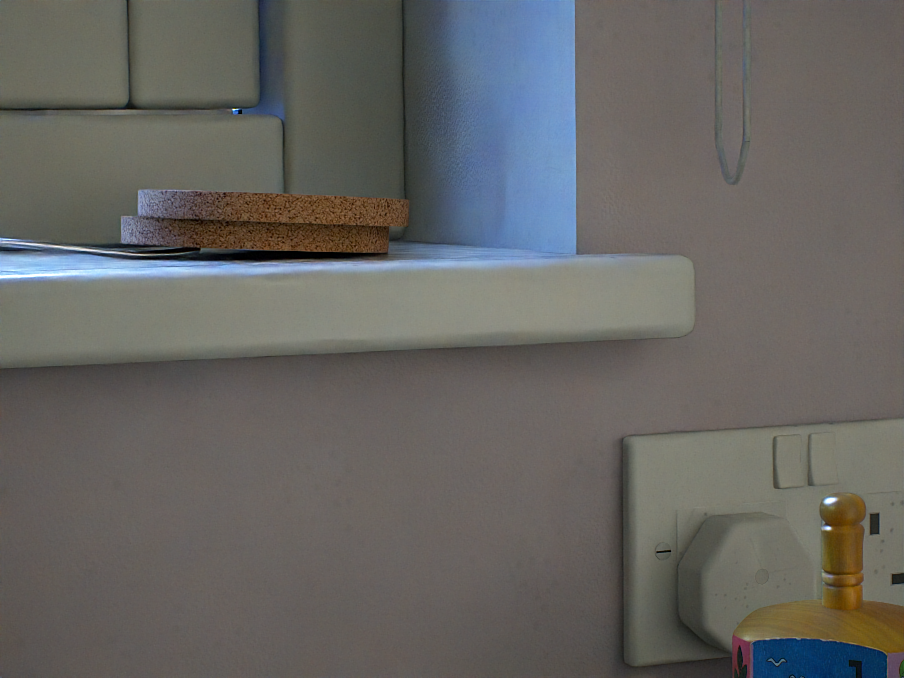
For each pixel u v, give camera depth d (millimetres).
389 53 930
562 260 751
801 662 667
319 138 921
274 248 761
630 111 787
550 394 782
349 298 719
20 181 874
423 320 730
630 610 793
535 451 782
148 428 727
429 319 730
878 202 829
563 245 792
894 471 830
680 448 794
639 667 804
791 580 790
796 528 815
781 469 808
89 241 887
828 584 687
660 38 789
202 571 738
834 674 662
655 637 795
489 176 854
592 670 797
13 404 709
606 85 782
